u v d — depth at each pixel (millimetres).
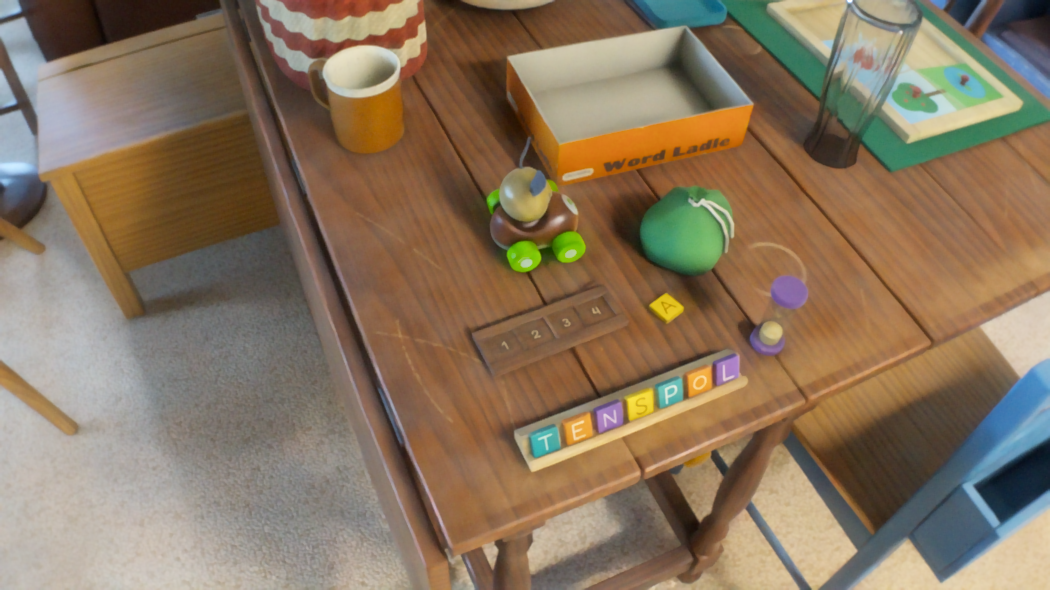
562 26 1056
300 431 1497
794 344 748
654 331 752
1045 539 1385
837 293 788
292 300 1687
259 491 1418
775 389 716
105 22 1874
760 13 1091
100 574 1300
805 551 1377
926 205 873
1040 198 893
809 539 1391
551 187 822
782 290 684
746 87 990
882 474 981
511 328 740
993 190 896
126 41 1510
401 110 874
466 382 712
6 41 2287
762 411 702
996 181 907
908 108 955
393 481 676
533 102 859
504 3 1013
